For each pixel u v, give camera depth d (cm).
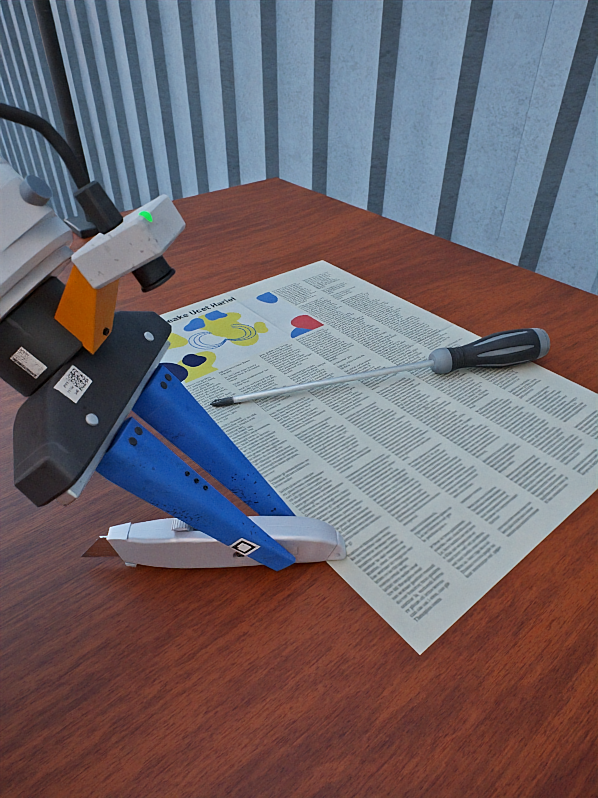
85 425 23.1
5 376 24.3
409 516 36.3
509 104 93.5
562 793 24.0
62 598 31.4
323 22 116.3
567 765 24.8
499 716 26.5
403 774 24.5
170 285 63.4
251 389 47.4
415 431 43.1
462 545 34.4
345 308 59.2
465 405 45.8
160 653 28.8
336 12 114.5
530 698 27.1
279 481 38.7
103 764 24.8
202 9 149.3
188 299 60.7
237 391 47.2
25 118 19.3
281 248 72.3
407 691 27.4
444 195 108.0
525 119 92.4
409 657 28.7
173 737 25.7
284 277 65.2
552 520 36.1
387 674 28.0
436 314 58.3
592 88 82.7
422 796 23.9
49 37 63.1
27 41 261.8
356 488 38.2
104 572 32.8
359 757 25.0
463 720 26.3
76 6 202.8
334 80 122.1
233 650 29.0
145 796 23.8
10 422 43.7
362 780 24.3
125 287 63.0
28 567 33.0
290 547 31.8
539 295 62.0
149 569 32.9
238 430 43.1
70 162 20.2
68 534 35.0
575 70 81.5
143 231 20.4
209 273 66.1
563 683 27.7
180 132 183.8
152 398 28.8
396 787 24.1
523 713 26.6
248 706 26.8
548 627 30.1
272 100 139.3
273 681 27.7
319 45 118.8
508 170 98.2
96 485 38.4
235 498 37.5
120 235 20.6
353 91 119.1
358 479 38.9
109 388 25.3
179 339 53.9
